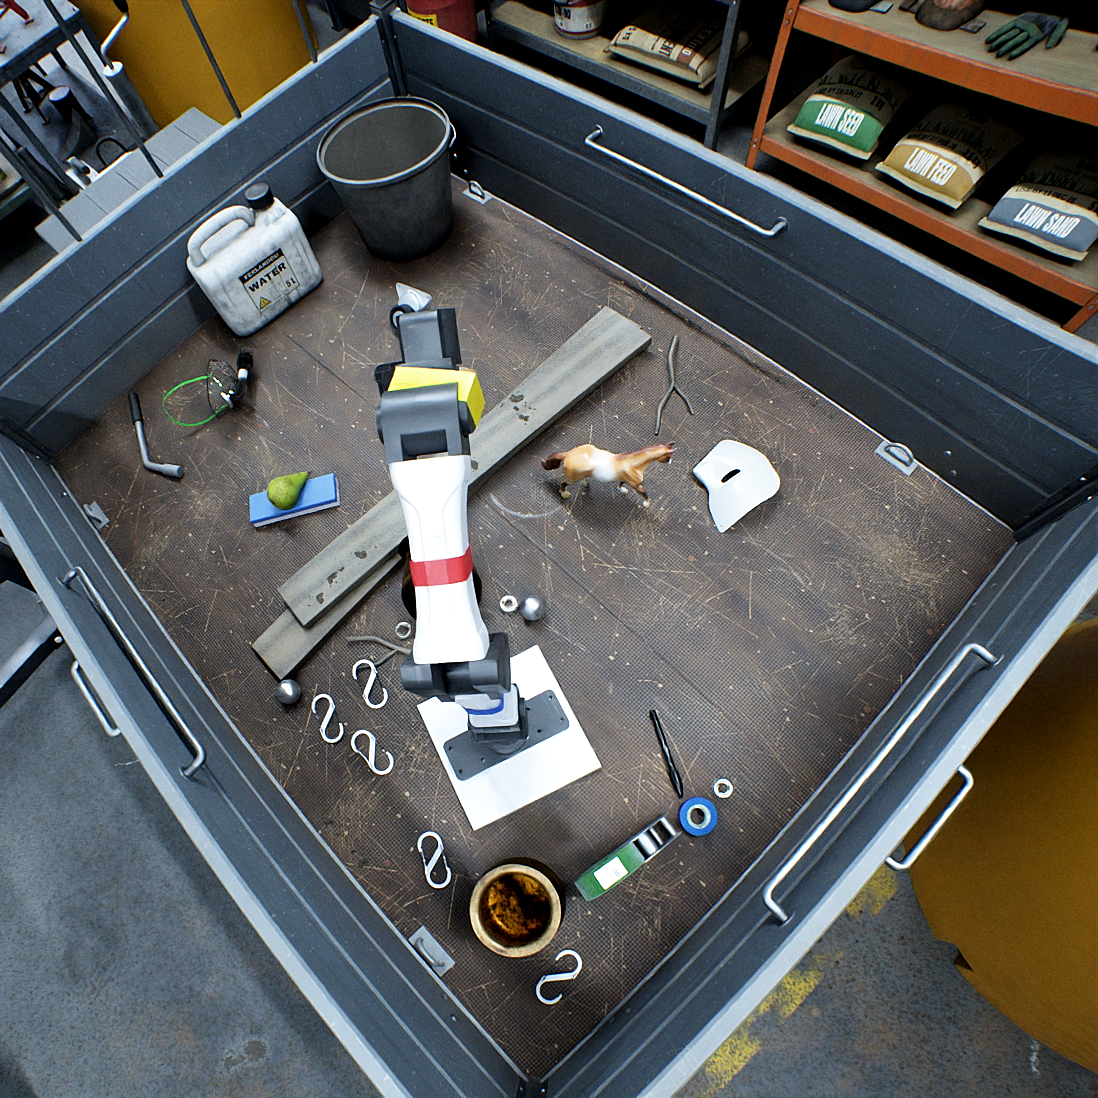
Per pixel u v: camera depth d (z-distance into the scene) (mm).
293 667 1089
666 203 1061
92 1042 1476
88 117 2583
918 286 826
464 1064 752
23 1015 1523
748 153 1977
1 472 1041
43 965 1556
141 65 2336
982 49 1427
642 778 966
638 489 1042
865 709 942
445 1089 662
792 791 924
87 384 1316
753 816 922
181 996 1482
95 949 1550
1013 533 986
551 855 951
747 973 603
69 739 1754
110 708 784
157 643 1095
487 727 884
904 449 1027
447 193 1277
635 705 1002
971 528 1001
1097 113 1342
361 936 835
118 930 1557
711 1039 572
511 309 1289
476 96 1196
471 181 1393
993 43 1409
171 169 1143
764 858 888
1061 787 887
